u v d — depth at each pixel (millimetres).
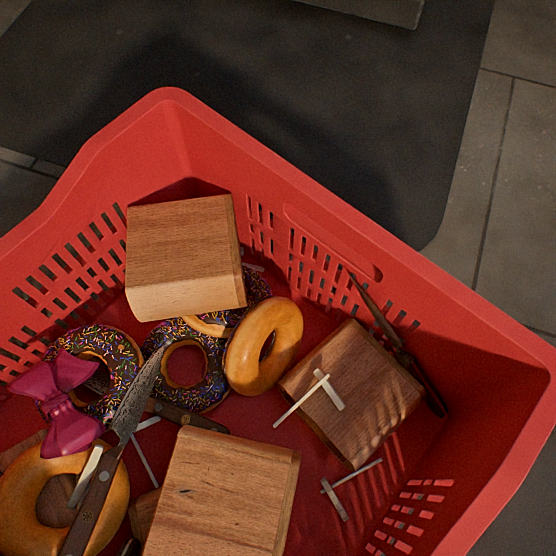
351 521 444
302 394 435
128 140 392
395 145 646
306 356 462
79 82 681
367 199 608
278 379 475
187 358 505
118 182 414
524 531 457
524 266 575
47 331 465
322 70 701
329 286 460
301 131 652
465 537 282
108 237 451
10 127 645
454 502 308
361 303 438
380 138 650
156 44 716
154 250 411
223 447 360
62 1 752
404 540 345
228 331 449
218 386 460
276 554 332
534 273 572
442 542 285
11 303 399
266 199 413
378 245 343
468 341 355
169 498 345
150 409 442
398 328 423
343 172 625
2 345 423
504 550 450
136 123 387
